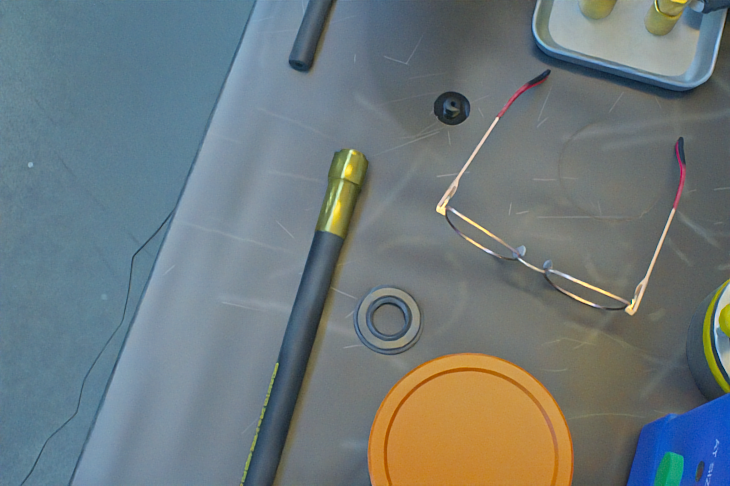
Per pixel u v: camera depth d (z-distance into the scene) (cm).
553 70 83.3
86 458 75.5
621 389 77.4
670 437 67.2
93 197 173.9
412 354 77.7
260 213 80.1
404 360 77.6
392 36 83.7
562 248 79.9
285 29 83.7
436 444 68.6
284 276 78.9
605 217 80.5
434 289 78.9
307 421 76.4
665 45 83.6
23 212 173.1
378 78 82.9
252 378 77.1
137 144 176.3
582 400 77.1
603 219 80.5
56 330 168.6
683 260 79.8
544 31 83.5
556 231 80.2
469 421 69.0
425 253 79.6
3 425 164.9
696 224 80.5
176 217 79.9
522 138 81.9
